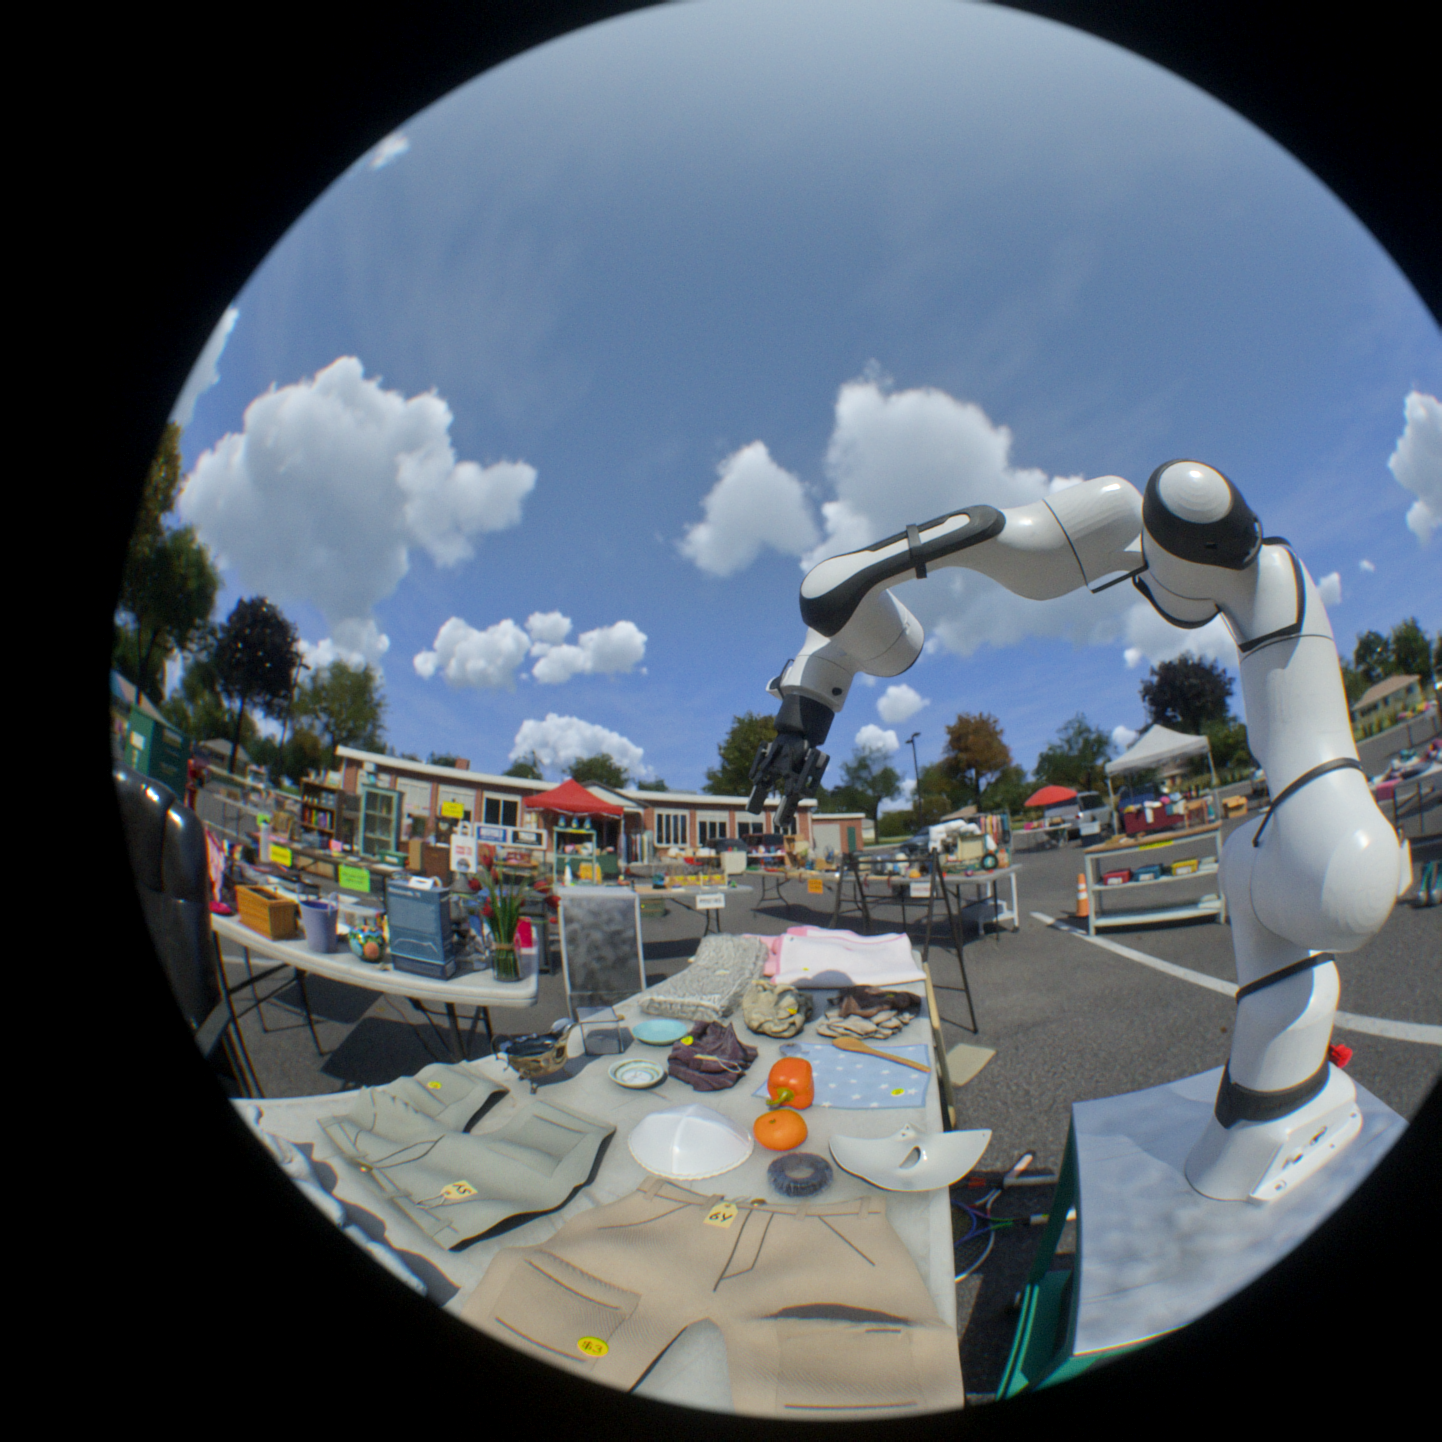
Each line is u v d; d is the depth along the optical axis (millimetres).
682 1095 430
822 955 1103
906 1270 101
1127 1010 1382
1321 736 157
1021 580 398
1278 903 152
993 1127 854
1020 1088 1057
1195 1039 870
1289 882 145
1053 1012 1656
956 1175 231
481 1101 240
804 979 980
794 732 542
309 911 362
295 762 28775
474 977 686
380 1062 518
